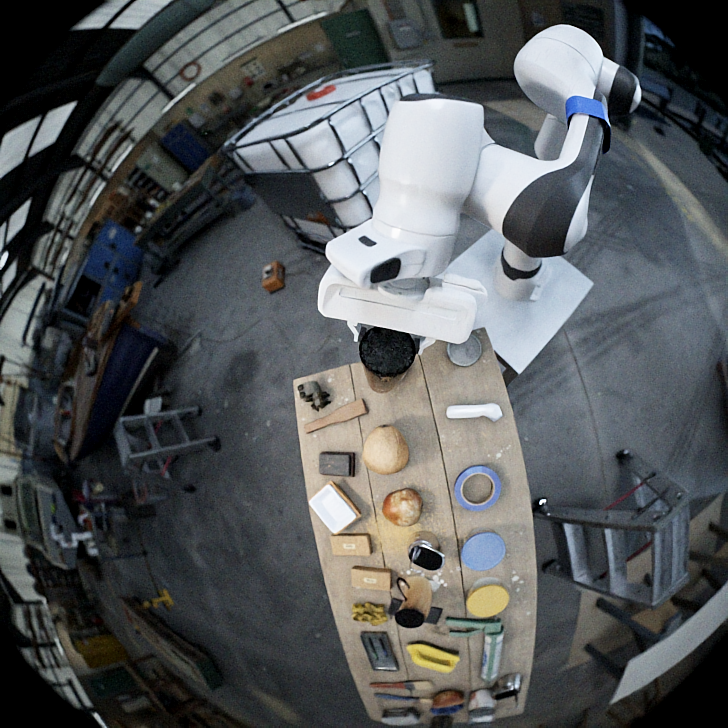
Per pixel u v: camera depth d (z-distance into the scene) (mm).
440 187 164
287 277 2103
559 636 661
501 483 525
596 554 811
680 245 907
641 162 1133
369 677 413
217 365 2121
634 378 1005
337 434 698
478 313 718
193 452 1972
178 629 1499
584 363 1165
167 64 1814
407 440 633
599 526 567
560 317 624
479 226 1629
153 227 2503
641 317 1047
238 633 1317
